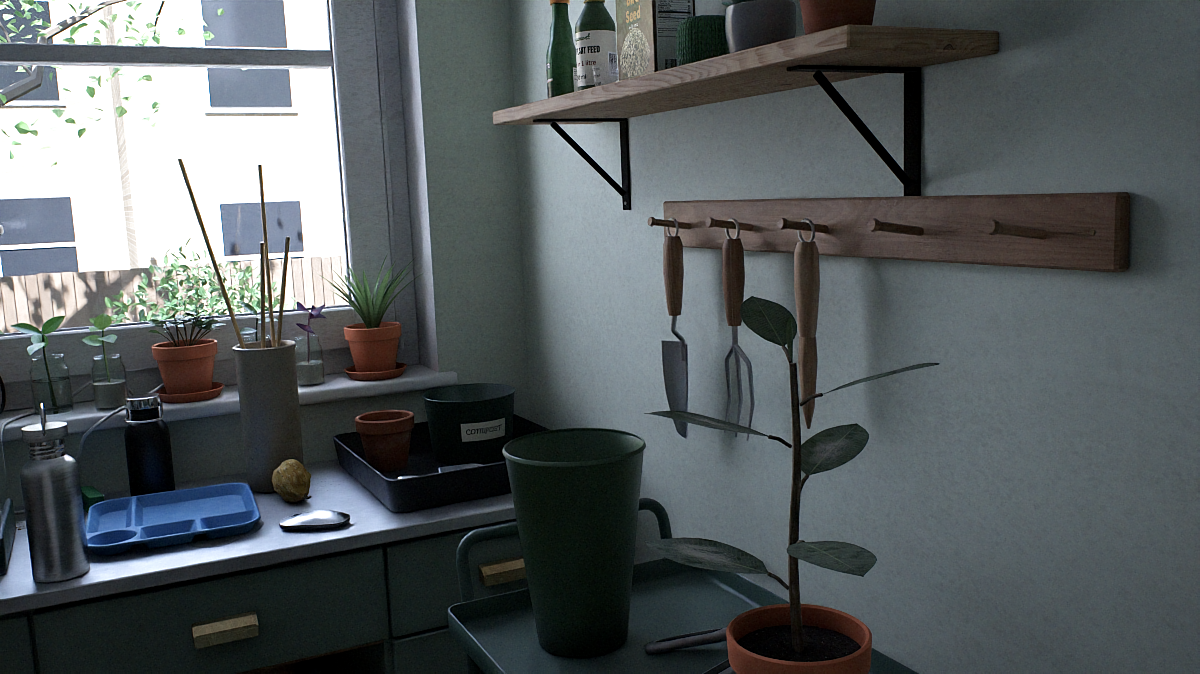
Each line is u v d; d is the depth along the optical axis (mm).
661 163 1635
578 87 1590
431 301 2142
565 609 1271
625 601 1303
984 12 1032
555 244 2039
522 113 1633
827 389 1316
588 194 1883
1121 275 924
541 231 2095
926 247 1111
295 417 1859
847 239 1225
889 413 1216
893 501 1225
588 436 1389
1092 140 937
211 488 1825
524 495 1257
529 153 2111
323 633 1601
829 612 1087
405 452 1950
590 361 1947
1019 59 1000
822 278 1303
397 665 1660
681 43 1298
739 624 1074
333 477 1931
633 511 1283
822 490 1346
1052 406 1005
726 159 1470
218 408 1931
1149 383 910
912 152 1135
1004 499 1071
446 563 1680
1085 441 975
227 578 1528
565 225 1987
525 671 1259
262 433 1825
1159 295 893
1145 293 904
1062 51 955
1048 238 968
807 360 1257
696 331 1590
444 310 2137
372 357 2081
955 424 1123
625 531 1273
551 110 1532
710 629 1357
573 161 1926
